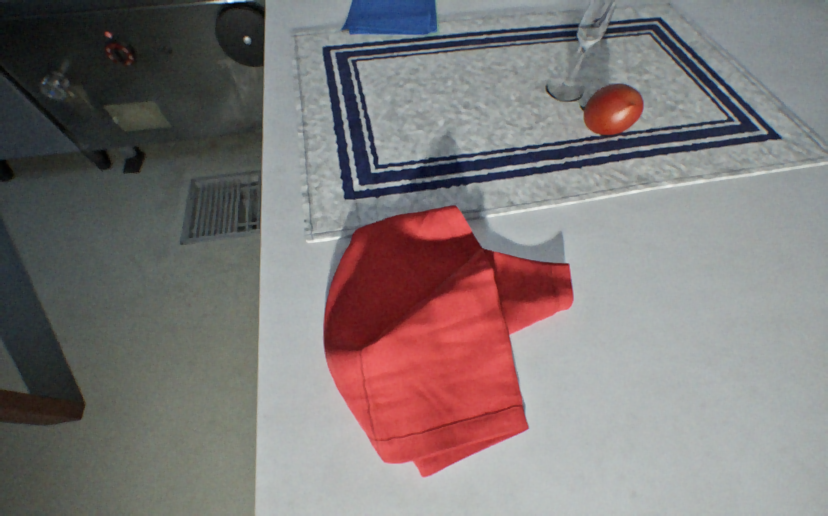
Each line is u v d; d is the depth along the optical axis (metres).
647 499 0.258
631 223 0.381
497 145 0.433
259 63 1.031
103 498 0.840
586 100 0.477
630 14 0.588
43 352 1.010
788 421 0.285
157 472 0.867
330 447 0.273
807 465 0.270
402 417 0.270
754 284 0.346
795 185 0.410
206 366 0.994
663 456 0.272
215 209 1.268
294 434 0.278
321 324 0.322
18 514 0.823
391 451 0.263
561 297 0.323
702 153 0.429
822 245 0.369
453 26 0.566
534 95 0.481
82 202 1.278
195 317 1.066
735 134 0.446
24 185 1.315
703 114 0.465
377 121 0.453
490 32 0.558
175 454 0.886
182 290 1.110
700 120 0.459
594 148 0.432
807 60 0.534
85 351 1.012
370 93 0.481
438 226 0.353
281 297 0.335
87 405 0.941
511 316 0.313
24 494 0.843
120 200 1.284
